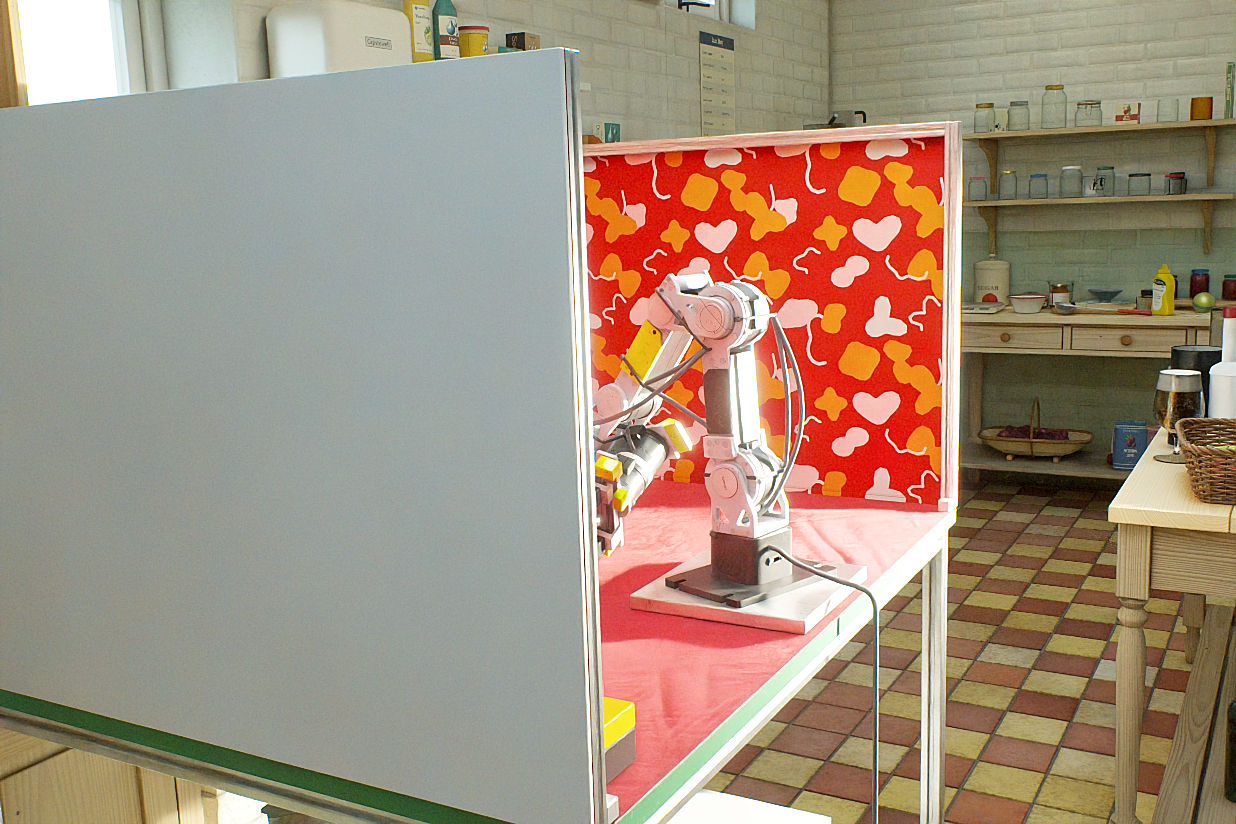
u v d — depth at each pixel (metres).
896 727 2.994
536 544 0.903
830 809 2.603
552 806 0.936
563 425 0.874
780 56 5.103
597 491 1.464
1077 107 4.900
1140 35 4.952
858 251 1.901
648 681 1.236
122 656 1.164
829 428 1.972
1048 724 2.984
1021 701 3.125
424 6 2.875
